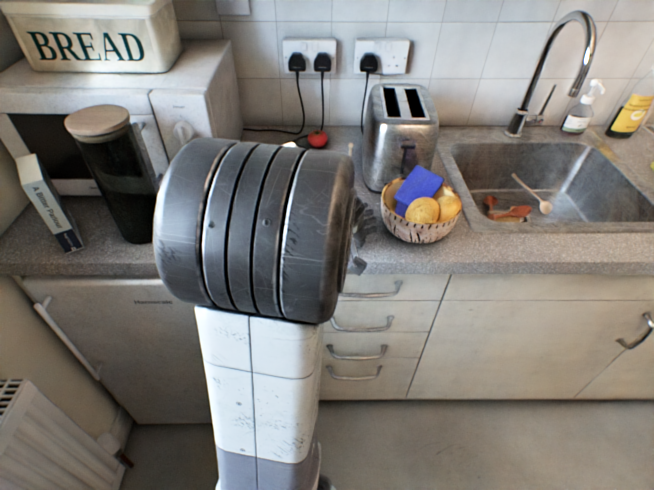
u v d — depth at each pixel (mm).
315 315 201
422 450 1403
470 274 913
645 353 1174
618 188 1076
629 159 1120
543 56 1047
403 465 1367
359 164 1093
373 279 922
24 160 766
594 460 1387
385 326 1004
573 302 993
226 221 184
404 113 900
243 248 184
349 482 1328
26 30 794
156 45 817
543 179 1269
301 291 189
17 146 859
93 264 816
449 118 1244
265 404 261
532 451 1405
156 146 861
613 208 1089
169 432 1441
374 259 827
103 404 1289
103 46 815
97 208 943
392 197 897
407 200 859
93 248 844
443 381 1293
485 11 1034
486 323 1056
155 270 832
